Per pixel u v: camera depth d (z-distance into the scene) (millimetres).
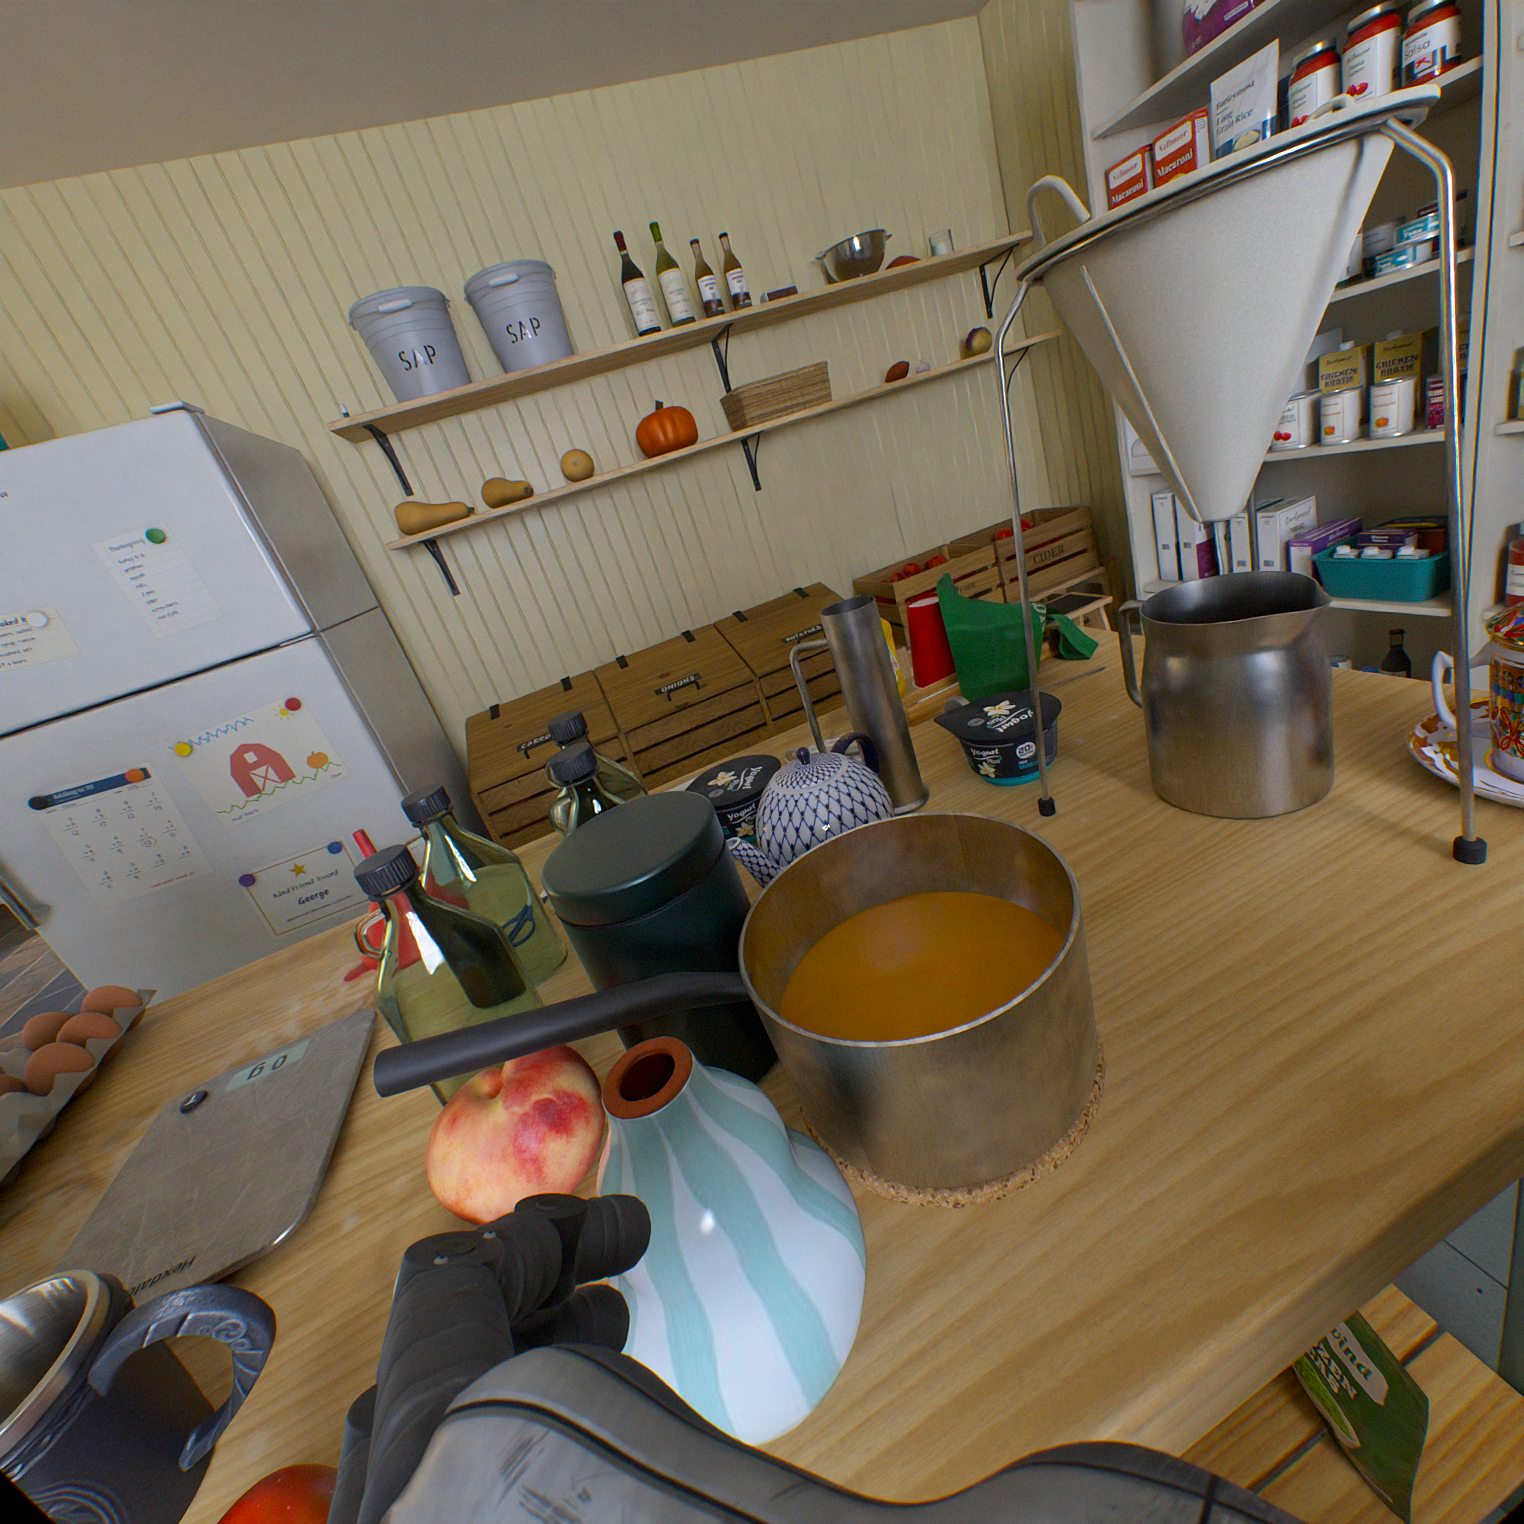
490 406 2269
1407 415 1488
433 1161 361
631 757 2189
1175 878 477
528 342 2043
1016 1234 308
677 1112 237
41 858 1452
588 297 2290
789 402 2556
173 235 1926
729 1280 235
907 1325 290
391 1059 330
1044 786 583
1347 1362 603
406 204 2076
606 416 2393
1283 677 465
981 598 2633
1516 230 1239
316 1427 325
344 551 2031
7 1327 318
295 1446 321
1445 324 335
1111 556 2796
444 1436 88
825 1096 326
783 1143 261
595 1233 169
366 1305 372
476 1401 90
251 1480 314
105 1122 600
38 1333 323
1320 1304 272
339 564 1929
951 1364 274
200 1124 528
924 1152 314
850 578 2840
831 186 2461
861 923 460
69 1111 633
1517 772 453
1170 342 405
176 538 1400
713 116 2289
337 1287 387
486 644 2436
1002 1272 296
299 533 1707
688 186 2311
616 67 2098
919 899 464
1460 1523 588
